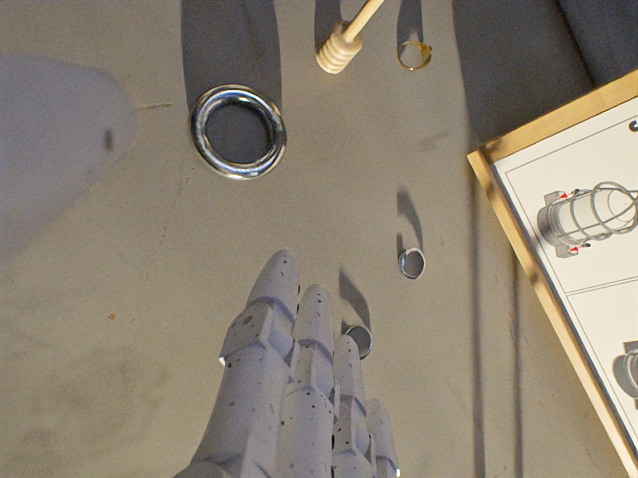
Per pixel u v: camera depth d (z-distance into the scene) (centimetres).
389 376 24.9
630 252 26.1
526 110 32.3
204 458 6.4
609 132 24.3
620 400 30.0
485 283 28.8
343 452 10.1
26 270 18.1
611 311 28.0
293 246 23.3
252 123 23.1
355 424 10.8
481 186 29.6
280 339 9.4
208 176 21.8
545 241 28.3
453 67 29.7
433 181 27.8
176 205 21.0
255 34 23.7
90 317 18.9
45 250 18.5
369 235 25.4
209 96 21.2
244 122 22.9
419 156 27.6
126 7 21.0
